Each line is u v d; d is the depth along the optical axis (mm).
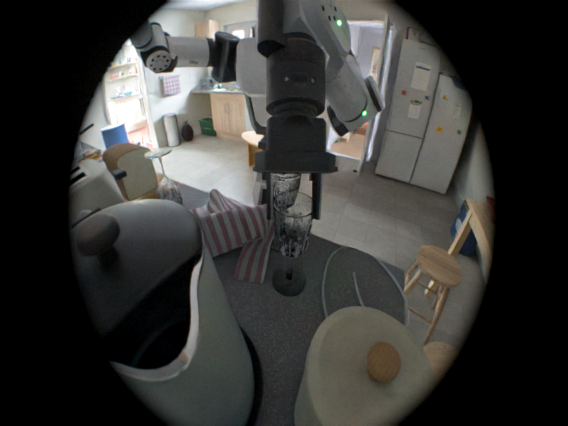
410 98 2352
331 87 328
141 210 125
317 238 454
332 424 105
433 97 2203
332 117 452
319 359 136
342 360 136
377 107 409
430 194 2671
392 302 328
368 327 156
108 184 263
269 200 272
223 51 631
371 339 148
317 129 254
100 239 76
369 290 348
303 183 2760
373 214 2213
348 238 1879
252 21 3505
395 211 2279
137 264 91
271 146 252
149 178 543
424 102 2284
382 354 117
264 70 591
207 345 107
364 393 118
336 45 246
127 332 186
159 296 211
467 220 1018
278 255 409
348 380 125
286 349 268
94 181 240
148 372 63
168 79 3528
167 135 3768
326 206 2310
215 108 4060
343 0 2604
